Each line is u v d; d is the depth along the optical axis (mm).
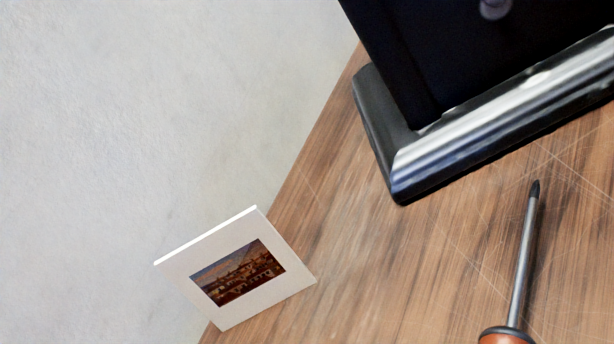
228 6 374
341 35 467
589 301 209
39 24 278
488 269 240
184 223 332
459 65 275
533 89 271
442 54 272
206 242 262
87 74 294
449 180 286
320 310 270
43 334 266
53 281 271
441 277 249
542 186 255
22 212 263
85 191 288
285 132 405
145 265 310
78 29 293
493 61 276
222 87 364
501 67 278
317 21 444
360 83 351
